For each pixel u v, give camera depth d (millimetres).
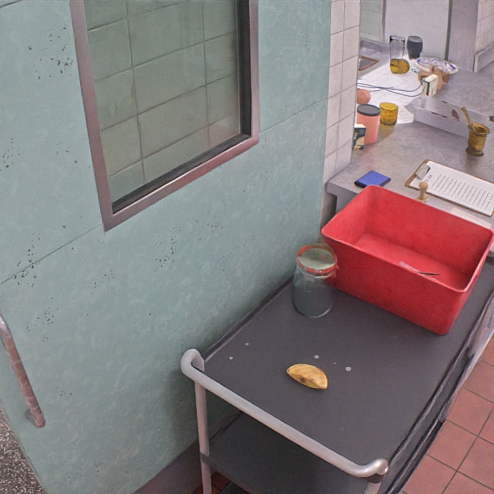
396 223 1553
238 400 1085
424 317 1297
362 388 1189
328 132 1705
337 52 1570
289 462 1442
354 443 1076
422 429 1475
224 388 1112
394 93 2405
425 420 1499
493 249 1482
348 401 1165
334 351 1284
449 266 1486
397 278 1294
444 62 2712
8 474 1987
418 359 1238
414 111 2154
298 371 1211
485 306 1322
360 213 1560
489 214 1614
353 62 1662
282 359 1278
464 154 1935
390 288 1327
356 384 1200
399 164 1887
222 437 1527
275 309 1411
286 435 1018
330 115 1676
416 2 2781
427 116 2118
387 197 1537
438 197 1706
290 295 1449
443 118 2069
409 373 1208
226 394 1101
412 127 2121
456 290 1183
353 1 1532
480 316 1296
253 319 1388
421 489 1816
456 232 1429
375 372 1222
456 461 1887
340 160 1838
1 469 2005
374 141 2010
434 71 2510
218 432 1516
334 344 1302
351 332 1328
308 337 1327
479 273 1396
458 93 2419
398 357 1250
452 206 1666
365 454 1051
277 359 1279
